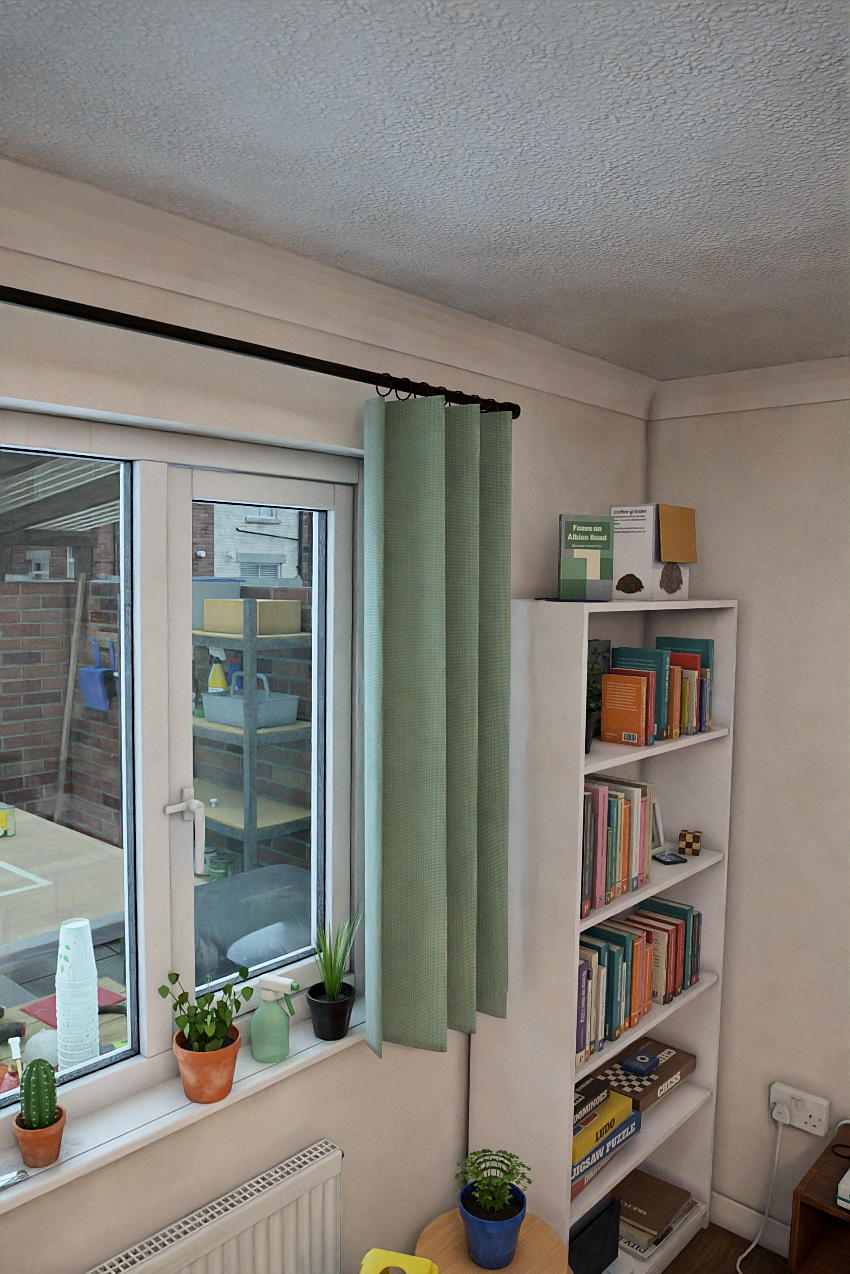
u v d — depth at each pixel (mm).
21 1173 1360
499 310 1874
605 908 2052
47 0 847
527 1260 1839
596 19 875
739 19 867
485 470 1816
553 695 1945
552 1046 1981
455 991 1794
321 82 1000
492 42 918
